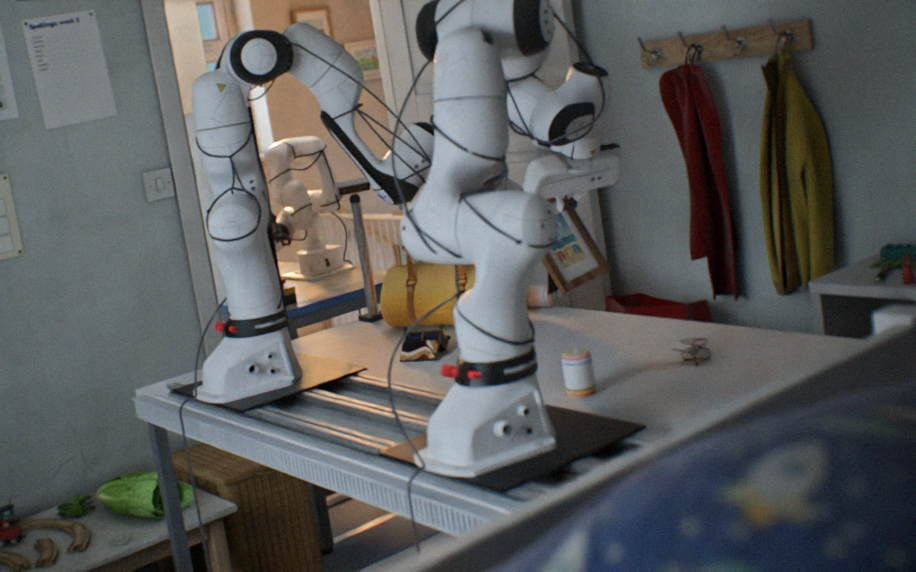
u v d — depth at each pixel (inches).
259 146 249.21
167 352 132.14
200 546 127.03
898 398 28.80
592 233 128.04
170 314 132.36
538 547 25.48
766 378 79.14
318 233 160.28
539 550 25.24
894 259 97.84
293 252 247.62
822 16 105.48
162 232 131.76
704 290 122.34
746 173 115.30
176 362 132.81
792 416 25.86
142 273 130.32
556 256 94.08
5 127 121.20
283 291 143.04
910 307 47.53
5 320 121.22
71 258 125.44
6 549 113.25
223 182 92.73
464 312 68.65
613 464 36.82
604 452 70.03
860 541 20.40
